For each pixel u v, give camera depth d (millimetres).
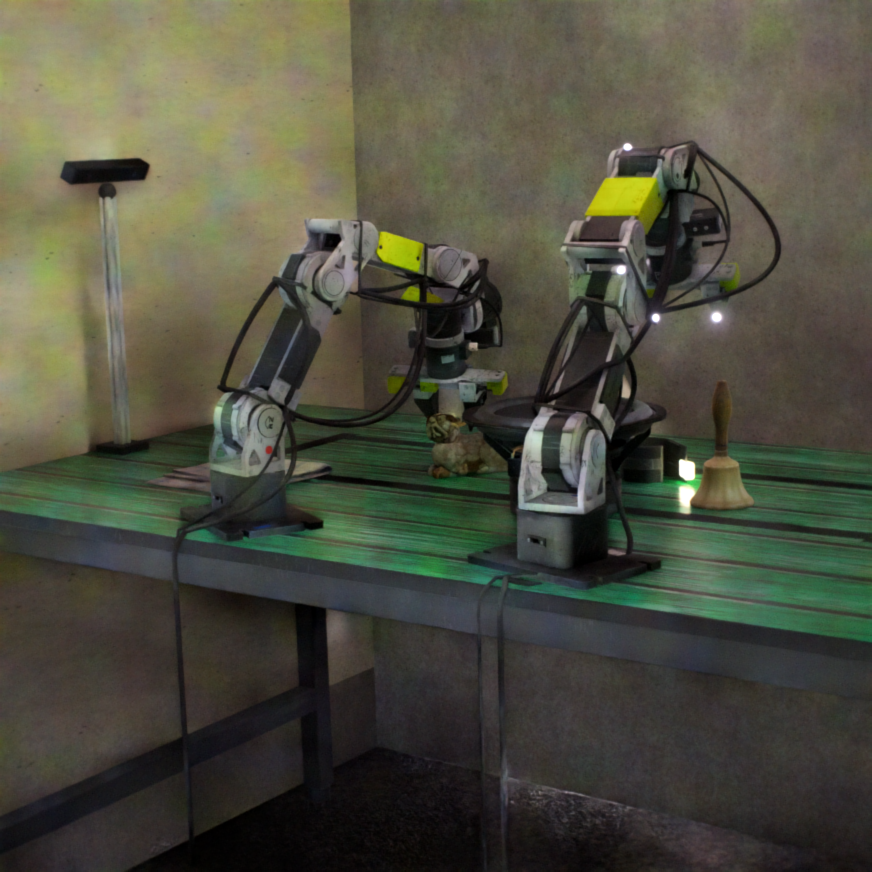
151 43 2719
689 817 2949
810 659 1579
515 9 2906
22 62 2506
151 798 2849
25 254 2540
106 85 2647
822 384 2674
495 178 2985
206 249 2860
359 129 3150
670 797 2966
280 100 2984
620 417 1876
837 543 1897
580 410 1804
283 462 2080
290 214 3030
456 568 1843
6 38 2478
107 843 2771
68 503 2242
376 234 2140
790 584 1733
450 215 3056
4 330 2519
